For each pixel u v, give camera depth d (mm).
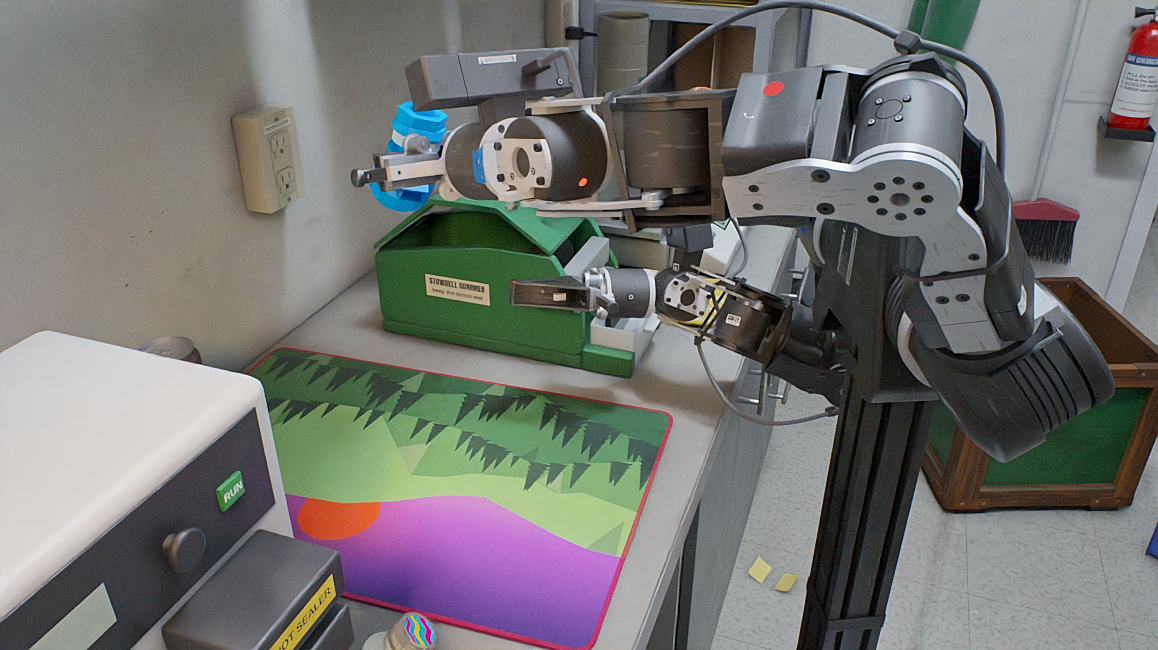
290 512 878
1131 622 1899
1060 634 1872
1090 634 1871
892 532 854
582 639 740
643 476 929
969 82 2688
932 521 2188
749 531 2158
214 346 1071
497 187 595
